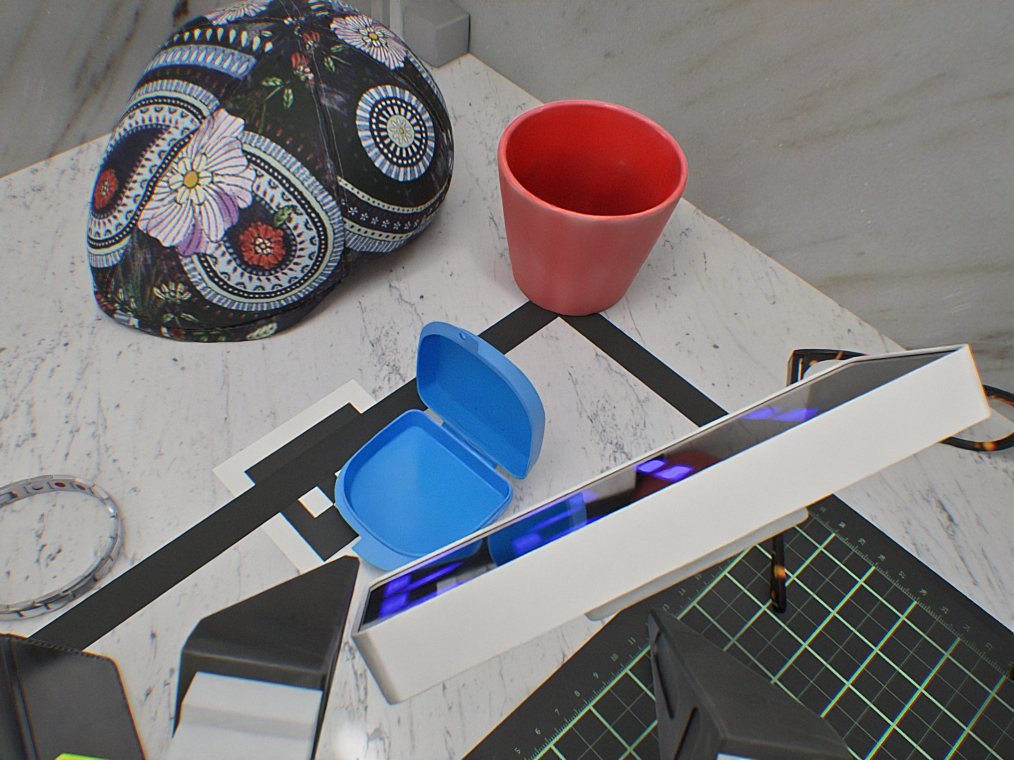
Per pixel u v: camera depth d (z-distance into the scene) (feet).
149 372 1.614
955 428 0.692
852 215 1.743
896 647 1.408
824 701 1.343
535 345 1.738
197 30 1.654
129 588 1.360
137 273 1.587
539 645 1.365
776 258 1.944
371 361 1.676
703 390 1.707
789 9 1.608
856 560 1.498
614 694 1.320
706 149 1.925
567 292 1.712
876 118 1.598
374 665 0.637
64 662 1.164
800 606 1.436
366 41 1.619
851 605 1.446
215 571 1.391
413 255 1.860
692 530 0.664
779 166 1.808
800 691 1.349
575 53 2.058
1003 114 1.433
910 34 1.474
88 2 1.789
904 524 1.561
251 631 0.537
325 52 1.575
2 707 1.020
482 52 2.299
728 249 1.961
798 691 1.349
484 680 1.324
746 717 0.561
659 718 0.655
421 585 0.726
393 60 1.632
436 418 1.609
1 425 1.518
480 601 0.644
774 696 0.603
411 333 1.728
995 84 1.418
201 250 1.538
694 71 1.837
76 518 1.425
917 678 1.379
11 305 1.680
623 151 1.761
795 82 1.679
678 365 1.740
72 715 1.113
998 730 1.340
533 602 0.649
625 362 1.732
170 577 1.377
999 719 1.351
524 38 2.156
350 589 0.642
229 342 1.673
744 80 1.760
